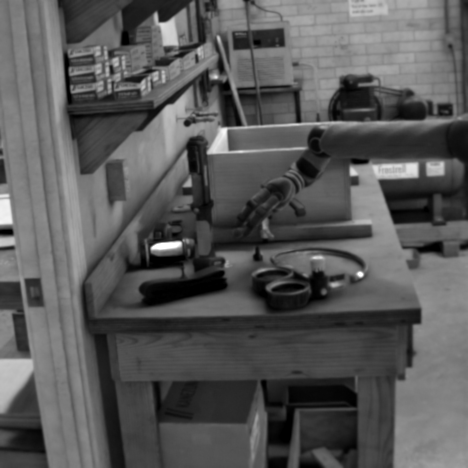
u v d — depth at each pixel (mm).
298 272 1946
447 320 3778
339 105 5168
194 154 2036
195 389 2228
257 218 2047
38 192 1802
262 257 2167
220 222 2397
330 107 4995
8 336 4122
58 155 1796
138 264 2237
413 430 2846
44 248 1827
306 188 2332
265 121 5273
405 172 4658
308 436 2368
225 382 2253
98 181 2152
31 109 1764
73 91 1858
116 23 2438
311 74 5158
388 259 2074
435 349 3487
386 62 5058
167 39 3292
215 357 1878
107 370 2134
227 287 1995
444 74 5007
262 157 2335
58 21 1813
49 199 1812
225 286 1989
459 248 4651
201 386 2241
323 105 5186
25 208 1827
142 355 1908
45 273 1840
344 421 2335
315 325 1788
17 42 1738
